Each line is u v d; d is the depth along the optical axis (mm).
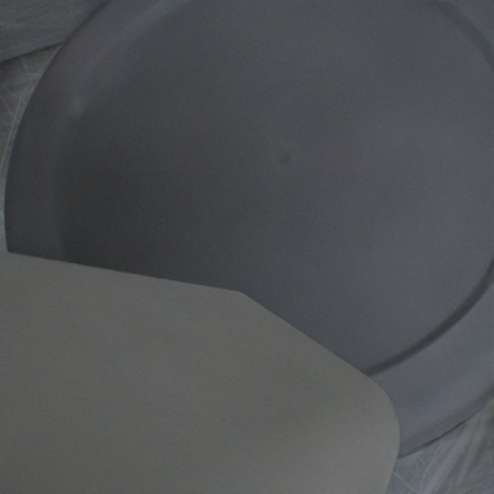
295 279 180
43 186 194
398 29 193
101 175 195
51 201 192
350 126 188
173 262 186
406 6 195
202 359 58
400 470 232
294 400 57
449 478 229
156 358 55
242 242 184
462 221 178
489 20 188
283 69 195
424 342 171
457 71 188
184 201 189
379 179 184
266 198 186
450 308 173
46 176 194
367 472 60
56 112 199
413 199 181
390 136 186
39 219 192
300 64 195
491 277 172
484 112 184
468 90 186
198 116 195
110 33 203
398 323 174
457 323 170
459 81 187
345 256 180
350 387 65
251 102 194
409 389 168
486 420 232
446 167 182
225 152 191
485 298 171
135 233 189
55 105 200
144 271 186
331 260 180
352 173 185
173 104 197
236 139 192
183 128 195
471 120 184
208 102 195
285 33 198
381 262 178
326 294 178
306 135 189
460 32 191
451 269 176
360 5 197
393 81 190
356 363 173
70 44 204
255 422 51
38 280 59
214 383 55
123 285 66
